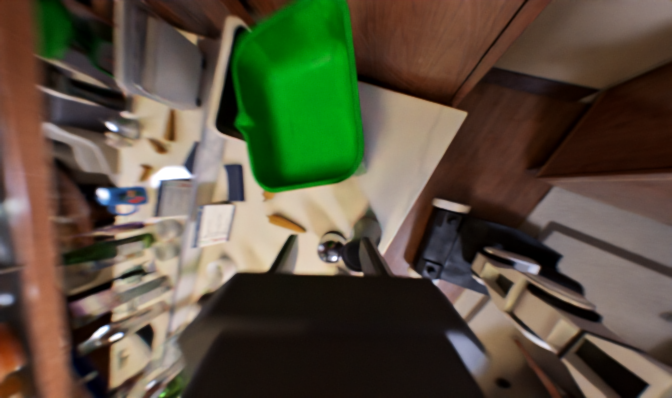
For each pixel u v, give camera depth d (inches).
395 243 49.76
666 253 32.35
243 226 21.07
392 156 13.98
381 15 8.61
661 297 33.35
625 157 22.03
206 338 2.03
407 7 7.71
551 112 34.96
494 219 40.80
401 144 13.62
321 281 2.67
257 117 8.00
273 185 7.88
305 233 18.03
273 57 7.73
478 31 7.42
